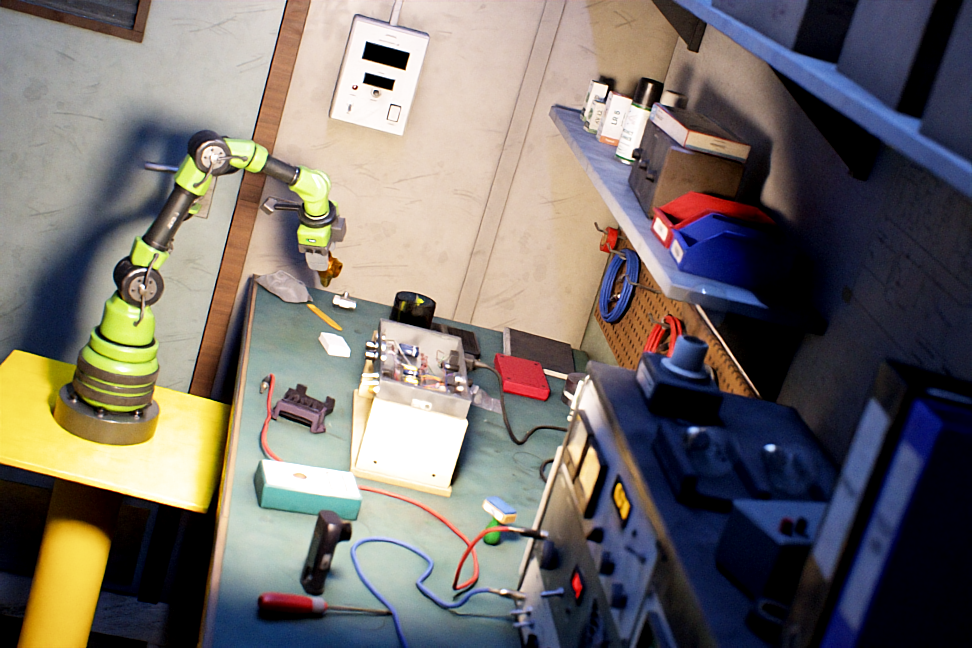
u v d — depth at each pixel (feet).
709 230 7.700
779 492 5.956
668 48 11.157
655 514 5.585
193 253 11.173
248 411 8.684
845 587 4.139
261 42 10.790
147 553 11.817
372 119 10.844
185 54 10.753
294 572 7.113
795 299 7.539
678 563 5.233
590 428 6.700
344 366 9.765
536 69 11.061
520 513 8.424
